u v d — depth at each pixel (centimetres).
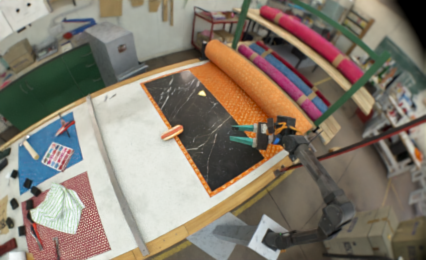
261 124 56.1
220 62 93.7
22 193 67.6
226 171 75.2
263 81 76.1
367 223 85.1
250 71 80.0
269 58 103.1
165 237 62.6
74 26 149.5
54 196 63.6
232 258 131.9
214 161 77.3
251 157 78.5
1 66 125.3
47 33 135.7
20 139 83.1
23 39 111.1
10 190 67.8
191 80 103.0
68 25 143.8
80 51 143.2
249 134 84.7
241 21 89.1
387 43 212.8
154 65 251.0
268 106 76.6
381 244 59.8
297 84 92.0
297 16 250.7
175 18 208.1
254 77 78.6
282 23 75.0
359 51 346.1
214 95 97.1
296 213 148.2
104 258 57.7
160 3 175.6
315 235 33.4
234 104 94.2
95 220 64.5
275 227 62.4
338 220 25.1
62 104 187.4
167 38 237.7
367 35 274.9
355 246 87.2
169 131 81.8
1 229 57.4
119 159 77.5
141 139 82.5
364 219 92.8
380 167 172.0
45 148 79.9
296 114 66.5
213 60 99.9
